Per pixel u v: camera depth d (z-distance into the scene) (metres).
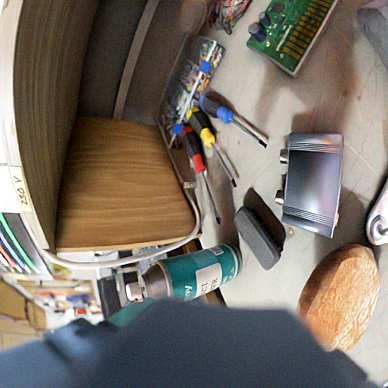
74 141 0.308
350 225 0.116
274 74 0.195
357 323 0.061
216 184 0.304
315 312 0.083
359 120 0.102
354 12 0.061
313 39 0.123
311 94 0.152
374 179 0.091
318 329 0.077
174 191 0.371
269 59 0.188
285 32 0.154
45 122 0.123
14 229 0.449
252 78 0.230
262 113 0.220
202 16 0.339
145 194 0.325
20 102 0.058
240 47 0.244
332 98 0.129
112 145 0.365
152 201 0.322
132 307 0.068
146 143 0.437
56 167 0.200
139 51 0.353
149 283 0.171
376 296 0.058
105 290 0.881
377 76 0.068
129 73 0.370
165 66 0.414
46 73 0.093
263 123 0.219
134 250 0.775
